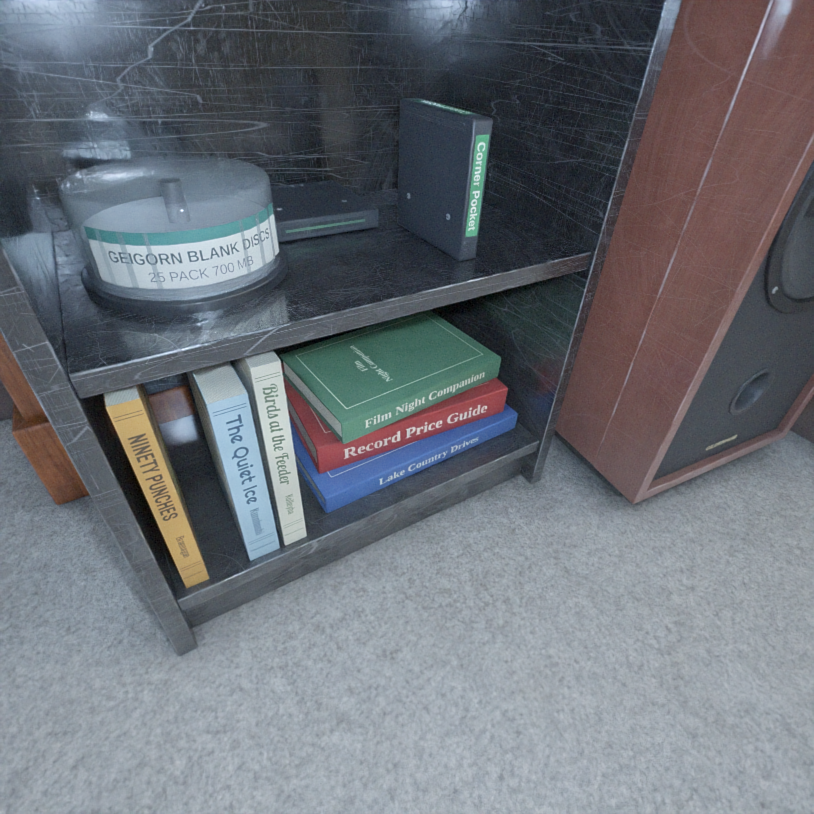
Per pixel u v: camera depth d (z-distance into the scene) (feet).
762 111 1.105
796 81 1.035
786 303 1.438
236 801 1.143
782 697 1.370
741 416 1.822
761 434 2.031
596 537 1.769
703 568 1.686
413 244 1.364
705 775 1.220
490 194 1.661
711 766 1.235
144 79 1.260
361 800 1.154
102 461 0.935
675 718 1.317
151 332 0.949
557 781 1.198
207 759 1.204
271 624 1.473
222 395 1.057
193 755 1.209
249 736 1.245
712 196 1.249
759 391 1.773
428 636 1.464
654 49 1.082
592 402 1.825
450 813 1.142
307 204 1.420
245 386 1.171
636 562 1.694
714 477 2.030
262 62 1.372
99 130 1.269
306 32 1.387
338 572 1.618
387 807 1.146
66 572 1.578
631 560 1.700
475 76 1.560
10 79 1.136
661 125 1.324
